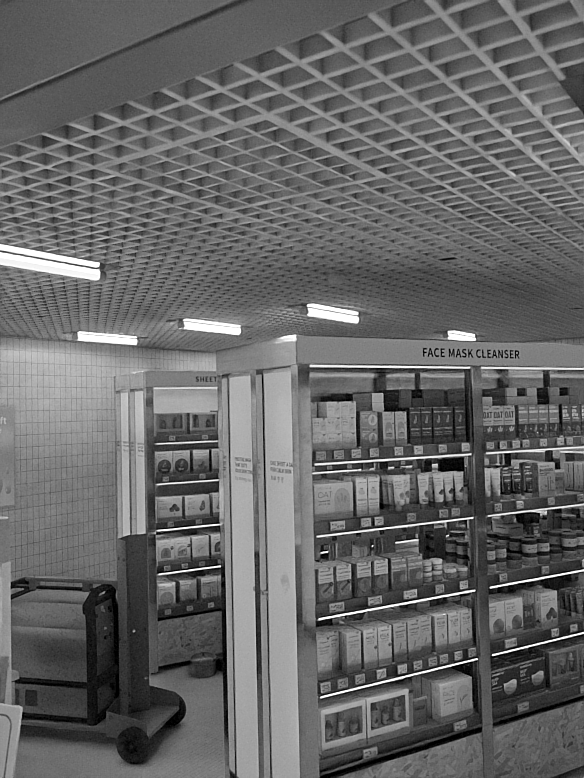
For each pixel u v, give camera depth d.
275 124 1.802
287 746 3.139
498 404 3.719
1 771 1.648
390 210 2.640
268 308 5.022
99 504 7.112
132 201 2.434
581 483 3.821
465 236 3.009
